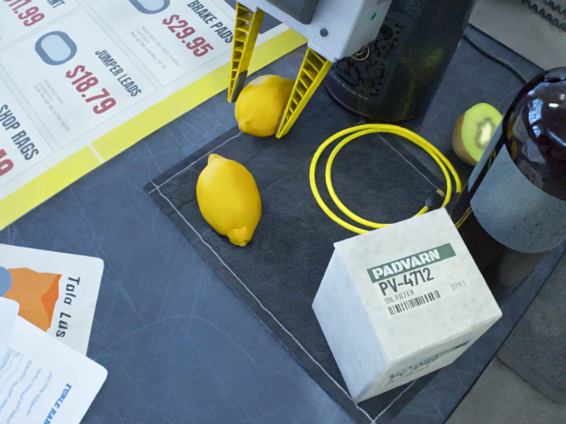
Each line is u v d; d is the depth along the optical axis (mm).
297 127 576
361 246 402
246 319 486
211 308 487
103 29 612
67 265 491
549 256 541
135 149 552
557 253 543
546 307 1613
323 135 575
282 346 478
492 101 625
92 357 457
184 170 542
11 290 474
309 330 481
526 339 1562
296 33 639
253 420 447
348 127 582
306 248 516
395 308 382
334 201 541
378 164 564
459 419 1454
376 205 543
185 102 581
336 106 592
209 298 491
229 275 498
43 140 542
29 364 446
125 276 493
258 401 455
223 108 584
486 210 405
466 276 398
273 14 453
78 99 567
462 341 407
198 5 641
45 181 524
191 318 481
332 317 446
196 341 473
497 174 380
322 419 452
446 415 461
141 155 550
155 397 448
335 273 413
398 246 405
